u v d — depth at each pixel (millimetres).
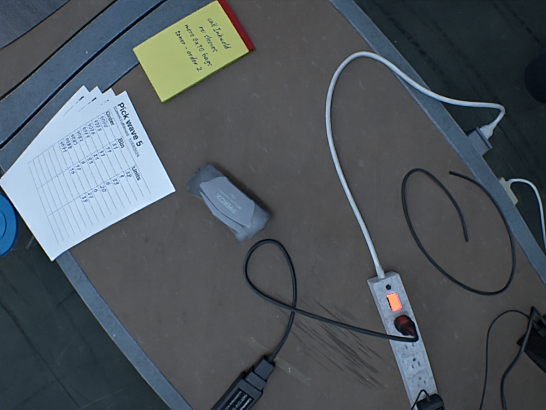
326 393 600
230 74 619
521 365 601
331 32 622
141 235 609
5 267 1491
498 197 613
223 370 602
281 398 600
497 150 1510
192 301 606
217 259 608
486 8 1534
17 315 1483
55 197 610
